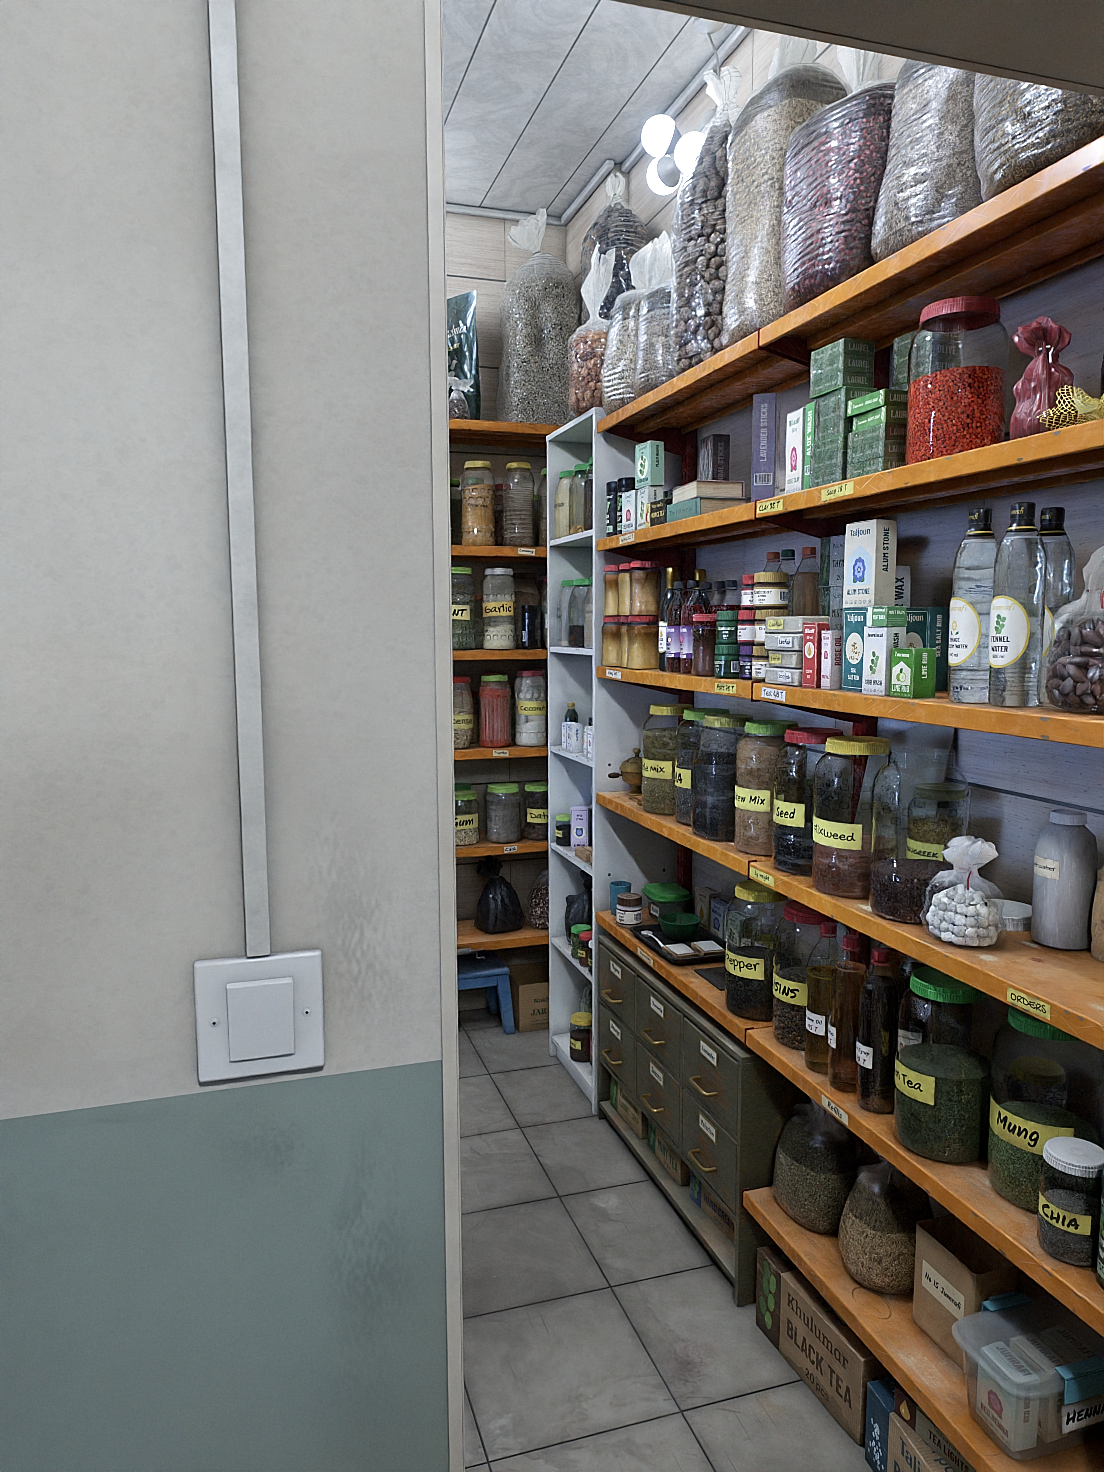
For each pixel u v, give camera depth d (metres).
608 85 2.913
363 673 0.701
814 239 1.811
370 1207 0.745
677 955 2.654
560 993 3.653
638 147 3.260
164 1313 0.707
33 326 0.617
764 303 2.078
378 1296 0.755
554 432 3.341
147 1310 0.704
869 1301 1.888
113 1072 0.679
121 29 0.615
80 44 0.609
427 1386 0.775
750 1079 2.259
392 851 0.721
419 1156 0.753
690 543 2.971
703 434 2.960
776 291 2.070
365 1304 0.752
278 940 0.703
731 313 2.154
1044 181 1.324
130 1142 0.688
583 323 3.286
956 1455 1.669
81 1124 0.677
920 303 1.776
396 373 0.686
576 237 3.772
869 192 1.740
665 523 2.524
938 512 1.991
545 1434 1.953
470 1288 2.384
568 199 3.691
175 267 0.638
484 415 3.868
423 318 0.688
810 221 1.833
